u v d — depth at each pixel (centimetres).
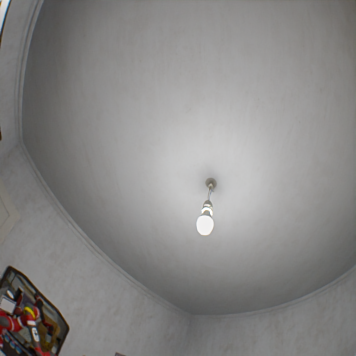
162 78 50.6
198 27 37.7
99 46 47.8
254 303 130.9
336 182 44.0
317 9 14.7
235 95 46.5
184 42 41.7
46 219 128.4
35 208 120.1
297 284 93.8
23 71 60.9
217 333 164.7
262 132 49.5
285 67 34.8
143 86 54.0
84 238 157.5
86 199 110.6
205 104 51.4
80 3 34.9
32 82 66.3
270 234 72.4
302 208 58.0
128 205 94.2
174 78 49.6
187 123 57.2
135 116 61.7
